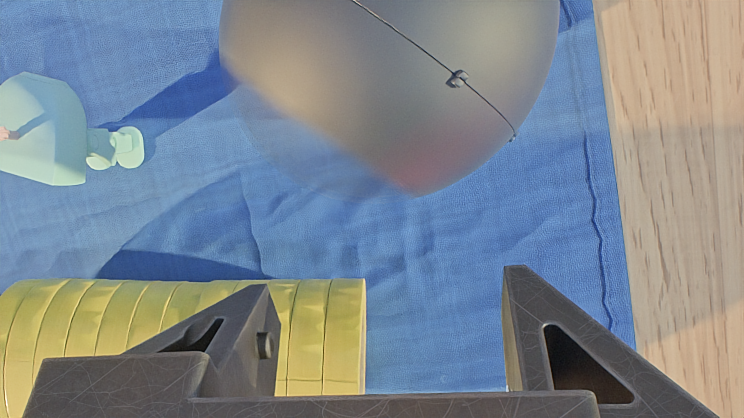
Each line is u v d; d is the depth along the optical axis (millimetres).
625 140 241
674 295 251
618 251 250
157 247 292
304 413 97
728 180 237
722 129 233
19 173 210
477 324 269
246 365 132
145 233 291
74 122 211
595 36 233
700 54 229
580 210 249
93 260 301
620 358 116
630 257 251
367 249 271
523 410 88
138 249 294
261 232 279
